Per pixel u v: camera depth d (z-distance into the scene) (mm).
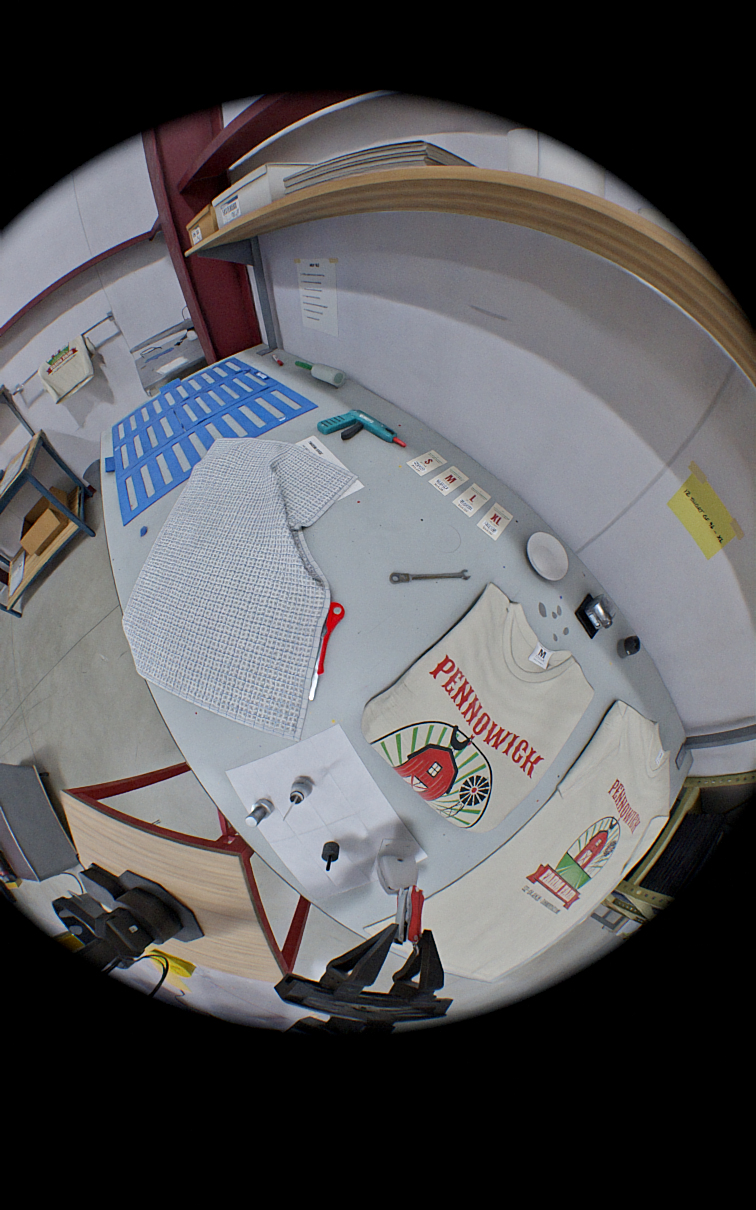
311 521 528
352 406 703
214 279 705
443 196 98
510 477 567
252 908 179
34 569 1366
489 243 202
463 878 218
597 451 336
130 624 447
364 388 750
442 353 490
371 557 494
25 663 1195
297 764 345
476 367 450
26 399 877
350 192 120
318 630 419
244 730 370
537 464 480
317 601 447
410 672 347
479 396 497
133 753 1021
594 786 251
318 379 789
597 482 370
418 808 302
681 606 260
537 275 197
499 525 512
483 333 376
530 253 169
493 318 333
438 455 603
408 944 133
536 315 263
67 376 992
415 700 322
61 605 1432
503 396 447
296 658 414
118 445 732
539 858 203
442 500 544
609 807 212
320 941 461
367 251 378
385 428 610
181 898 167
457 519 522
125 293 910
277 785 329
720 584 153
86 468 1749
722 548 140
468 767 288
